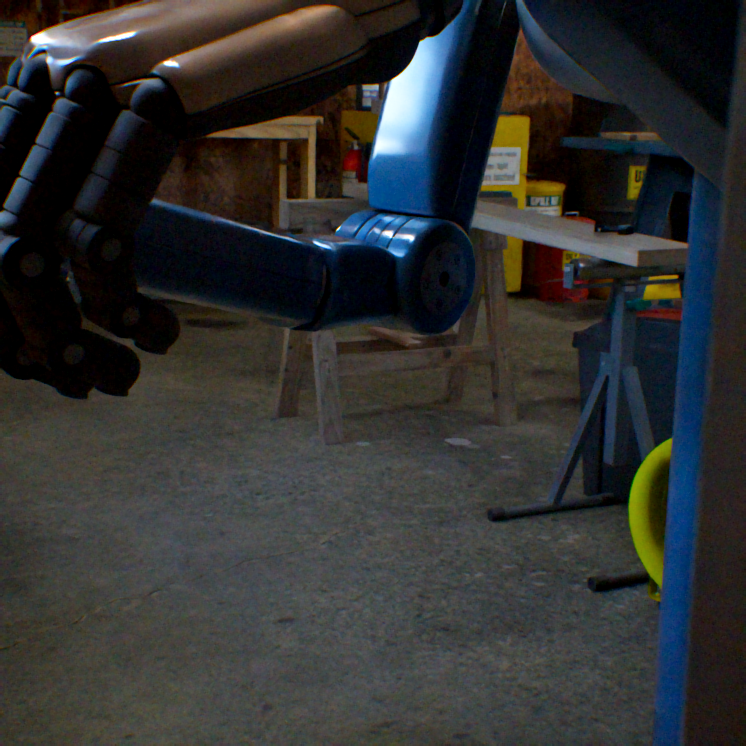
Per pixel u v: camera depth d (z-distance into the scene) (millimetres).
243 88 471
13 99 492
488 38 1247
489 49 1251
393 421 4303
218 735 2241
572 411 4511
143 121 457
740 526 138
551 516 3409
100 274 462
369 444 4023
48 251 476
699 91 581
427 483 3652
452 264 1250
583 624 2739
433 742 2237
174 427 4151
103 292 469
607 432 3170
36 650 2550
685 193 4671
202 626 2671
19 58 519
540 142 7455
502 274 4302
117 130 462
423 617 2745
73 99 473
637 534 2764
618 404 3131
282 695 2387
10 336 507
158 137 458
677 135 627
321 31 491
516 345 5618
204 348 5357
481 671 2506
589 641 2658
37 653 2537
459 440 4100
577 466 3862
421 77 1245
